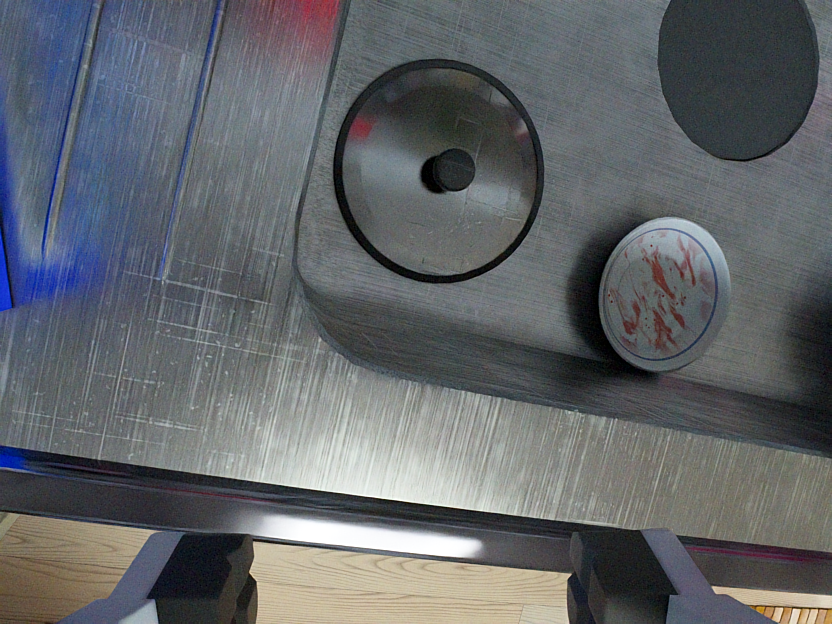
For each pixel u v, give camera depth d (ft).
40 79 0.688
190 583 0.269
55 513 0.732
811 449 1.071
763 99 1.688
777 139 1.716
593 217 1.580
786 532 1.063
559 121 1.524
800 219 1.755
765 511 1.044
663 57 1.592
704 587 0.263
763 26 1.660
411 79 1.405
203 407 0.781
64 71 0.694
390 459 0.854
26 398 0.726
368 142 1.394
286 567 3.721
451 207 1.461
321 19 0.759
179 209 0.740
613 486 0.956
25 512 0.724
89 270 0.727
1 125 0.684
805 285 1.788
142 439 0.766
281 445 0.812
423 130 1.421
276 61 0.752
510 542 0.898
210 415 0.784
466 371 0.998
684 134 1.623
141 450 0.767
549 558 0.918
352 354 0.835
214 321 0.771
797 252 1.766
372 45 1.384
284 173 0.771
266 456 0.809
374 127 1.393
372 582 3.879
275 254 0.780
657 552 0.288
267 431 0.805
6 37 0.674
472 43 1.443
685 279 1.646
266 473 0.812
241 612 0.301
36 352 0.722
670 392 1.421
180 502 0.768
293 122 0.766
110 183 0.721
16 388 0.721
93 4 0.689
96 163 0.714
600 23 1.521
